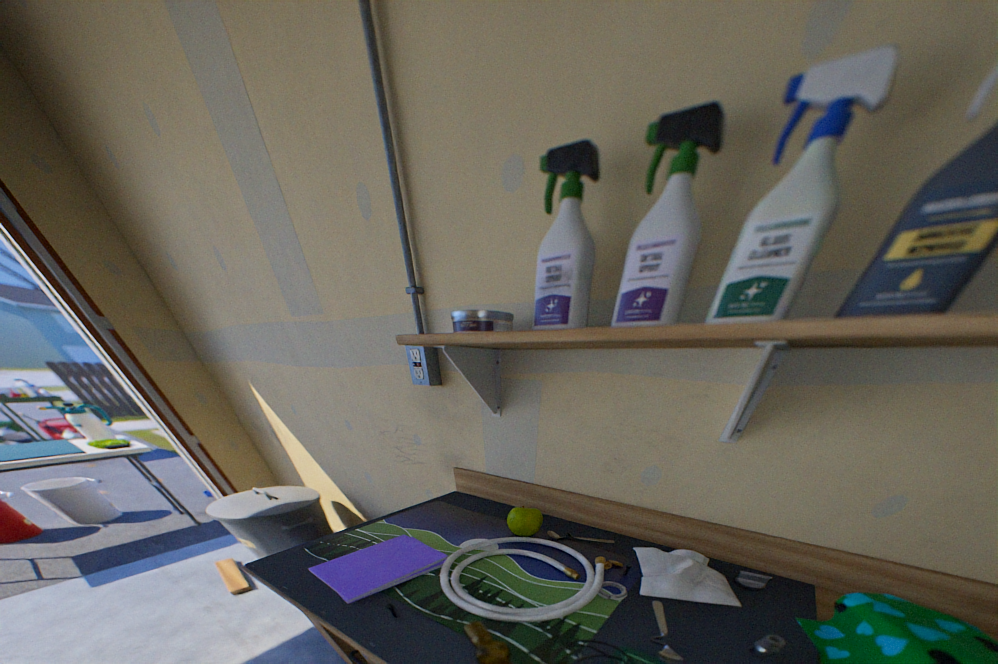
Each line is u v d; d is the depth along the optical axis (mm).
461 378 839
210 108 742
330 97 602
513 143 508
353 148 635
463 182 574
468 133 529
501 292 655
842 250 408
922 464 489
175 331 1496
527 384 750
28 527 2184
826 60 340
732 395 559
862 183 372
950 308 392
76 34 810
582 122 457
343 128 622
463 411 905
